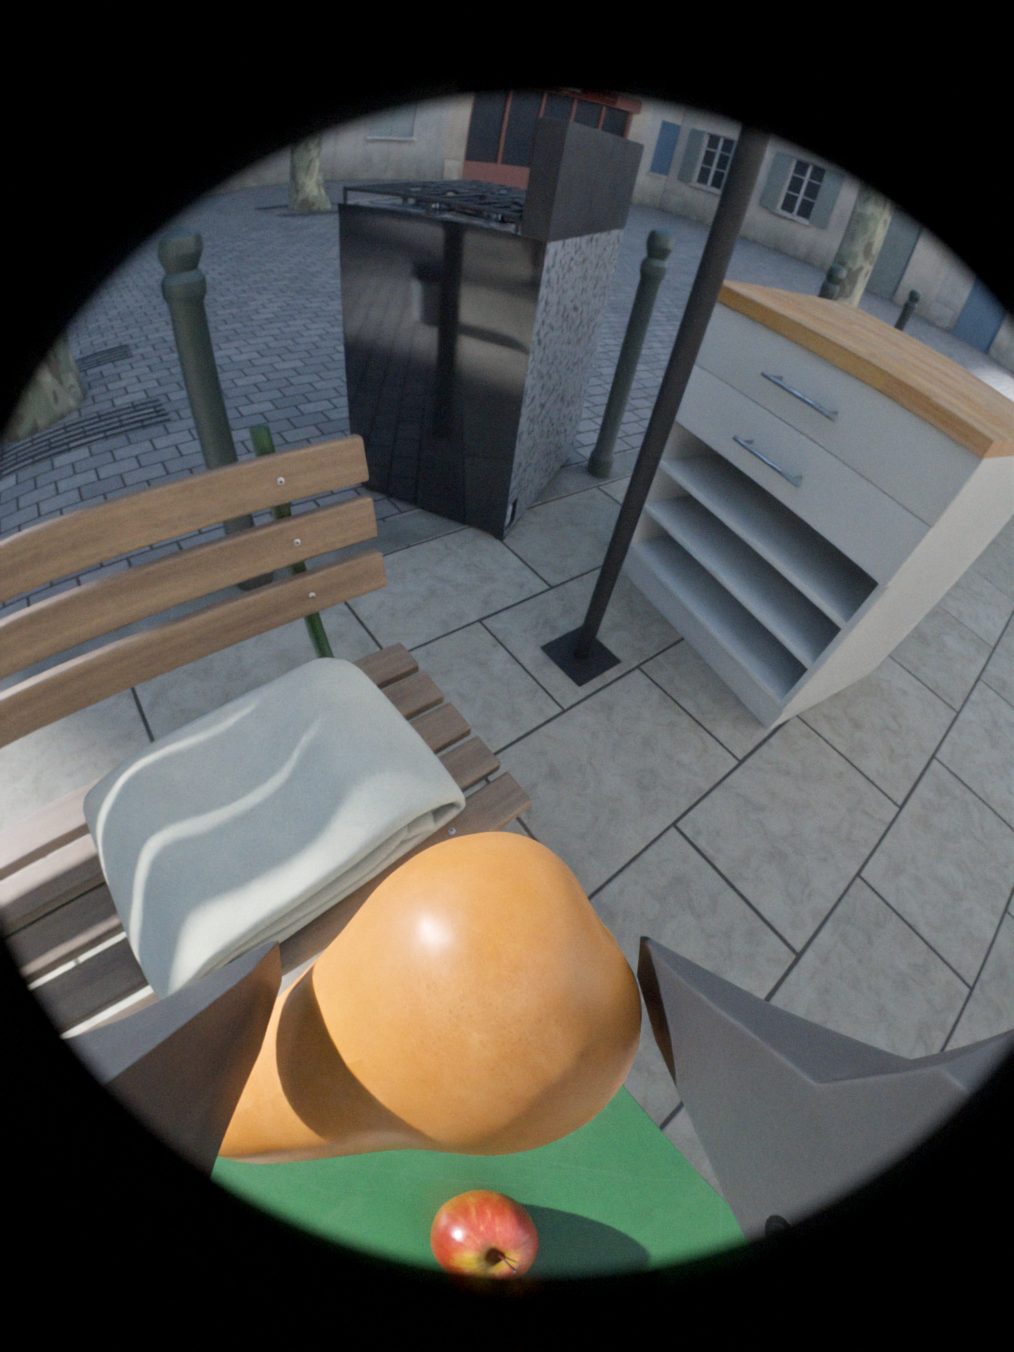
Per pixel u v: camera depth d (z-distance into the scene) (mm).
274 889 526
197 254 848
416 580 1643
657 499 1632
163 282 857
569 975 88
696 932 1103
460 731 790
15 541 450
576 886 108
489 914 90
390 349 1473
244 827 565
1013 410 1027
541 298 1257
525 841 114
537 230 1125
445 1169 284
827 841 1301
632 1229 274
